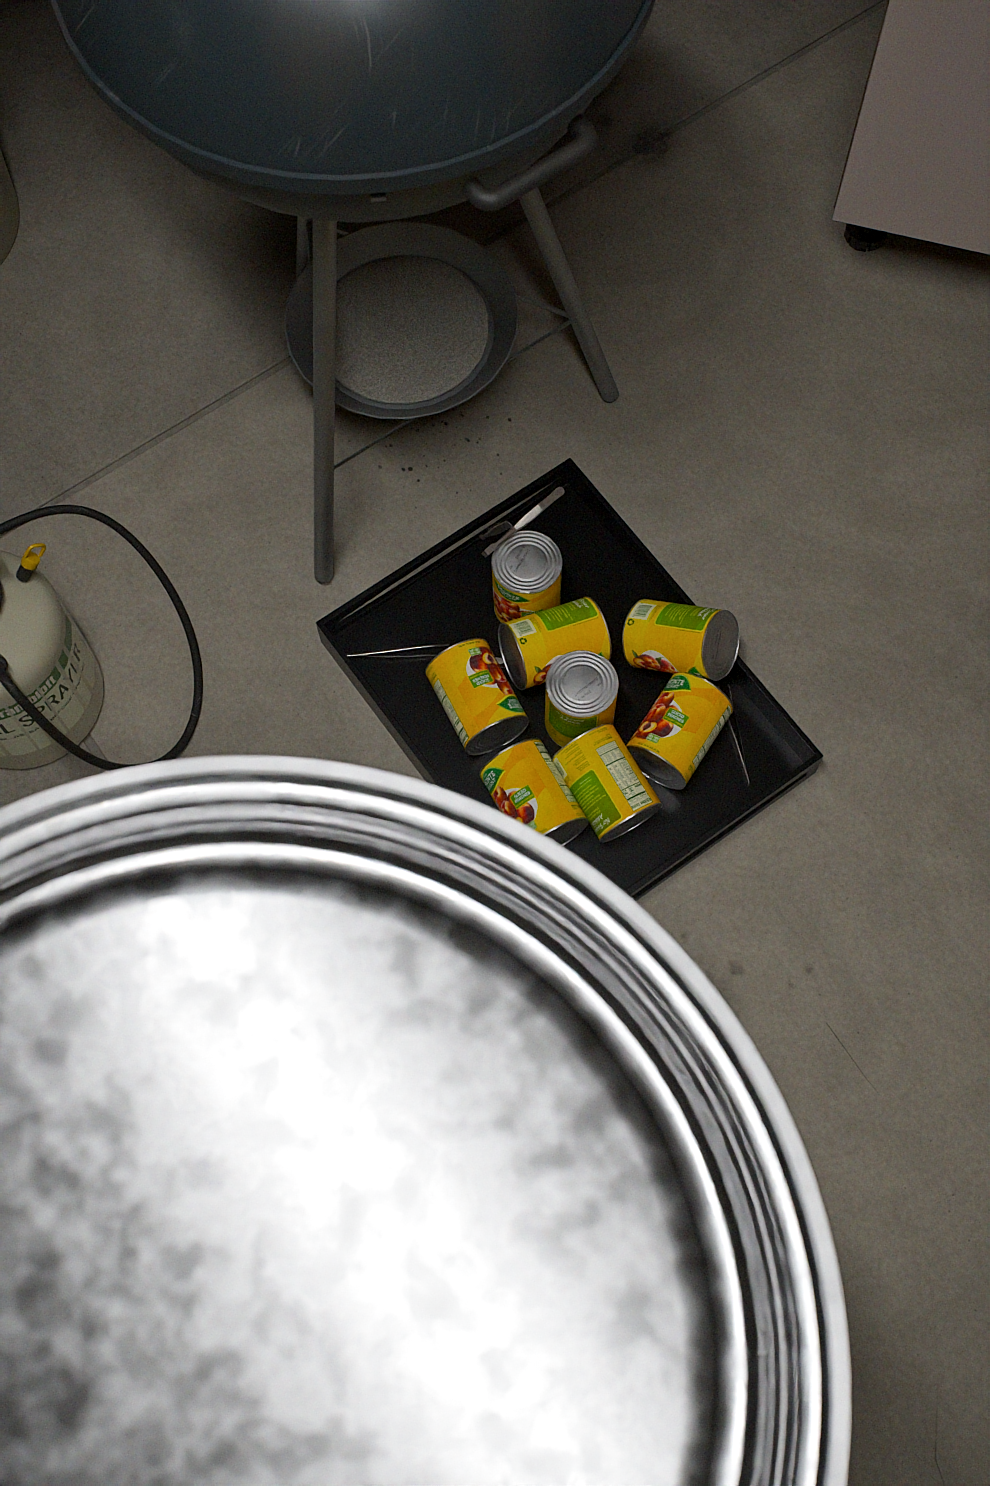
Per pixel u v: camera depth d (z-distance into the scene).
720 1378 0.748
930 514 1.907
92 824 0.853
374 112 1.183
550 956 0.818
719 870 1.765
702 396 1.970
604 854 1.767
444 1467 0.735
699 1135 0.782
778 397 1.967
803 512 1.913
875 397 1.964
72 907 0.830
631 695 1.830
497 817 0.838
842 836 1.775
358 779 0.848
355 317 1.809
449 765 1.807
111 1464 0.739
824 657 1.848
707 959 1.732
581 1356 0.749
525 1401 0.743
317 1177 0.780
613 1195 0.774
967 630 1.855
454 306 1.811
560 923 0.836
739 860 1.768
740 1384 0.747
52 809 0.849
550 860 0.832
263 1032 0.805
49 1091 0.798
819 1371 0.750
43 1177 0.783
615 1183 0.776
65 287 2.049
